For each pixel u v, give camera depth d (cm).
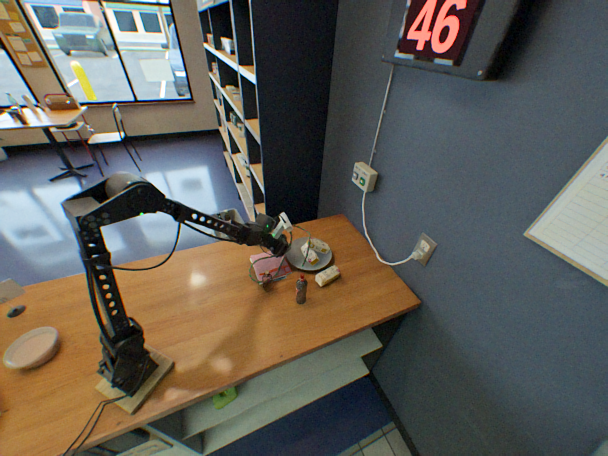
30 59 321.3
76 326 78.3
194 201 292.6
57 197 285.3
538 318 57.3
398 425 130.5
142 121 414.2
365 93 95.9
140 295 88.4
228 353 74.3
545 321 56.1
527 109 50.5
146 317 81.9
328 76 114.6
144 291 89.8
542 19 45.4
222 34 195.9
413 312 98.7
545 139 48.9
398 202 92.5
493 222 61.9
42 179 314.8
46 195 287.4
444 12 56.0
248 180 218.4
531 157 51.7
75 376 67.4
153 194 46.4
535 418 63.0
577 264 47.5
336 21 102.0
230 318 83.2
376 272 102.5
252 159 165.5
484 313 69.9
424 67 64.1
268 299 89.8
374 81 89.8
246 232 79.9
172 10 346.3
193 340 76.8
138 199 44.7
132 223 255.5
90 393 64.5
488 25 48.9
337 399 142.1
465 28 52.7
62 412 61.1
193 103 427.6
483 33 50.0
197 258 103.7
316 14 97.6
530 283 57.2
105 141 308.1
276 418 124.4
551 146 48.3
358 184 106.8
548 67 46.1
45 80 339.4
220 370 70.5
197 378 68.6
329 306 88.7
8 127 253.1
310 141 132.2
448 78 64.3
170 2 340.7
